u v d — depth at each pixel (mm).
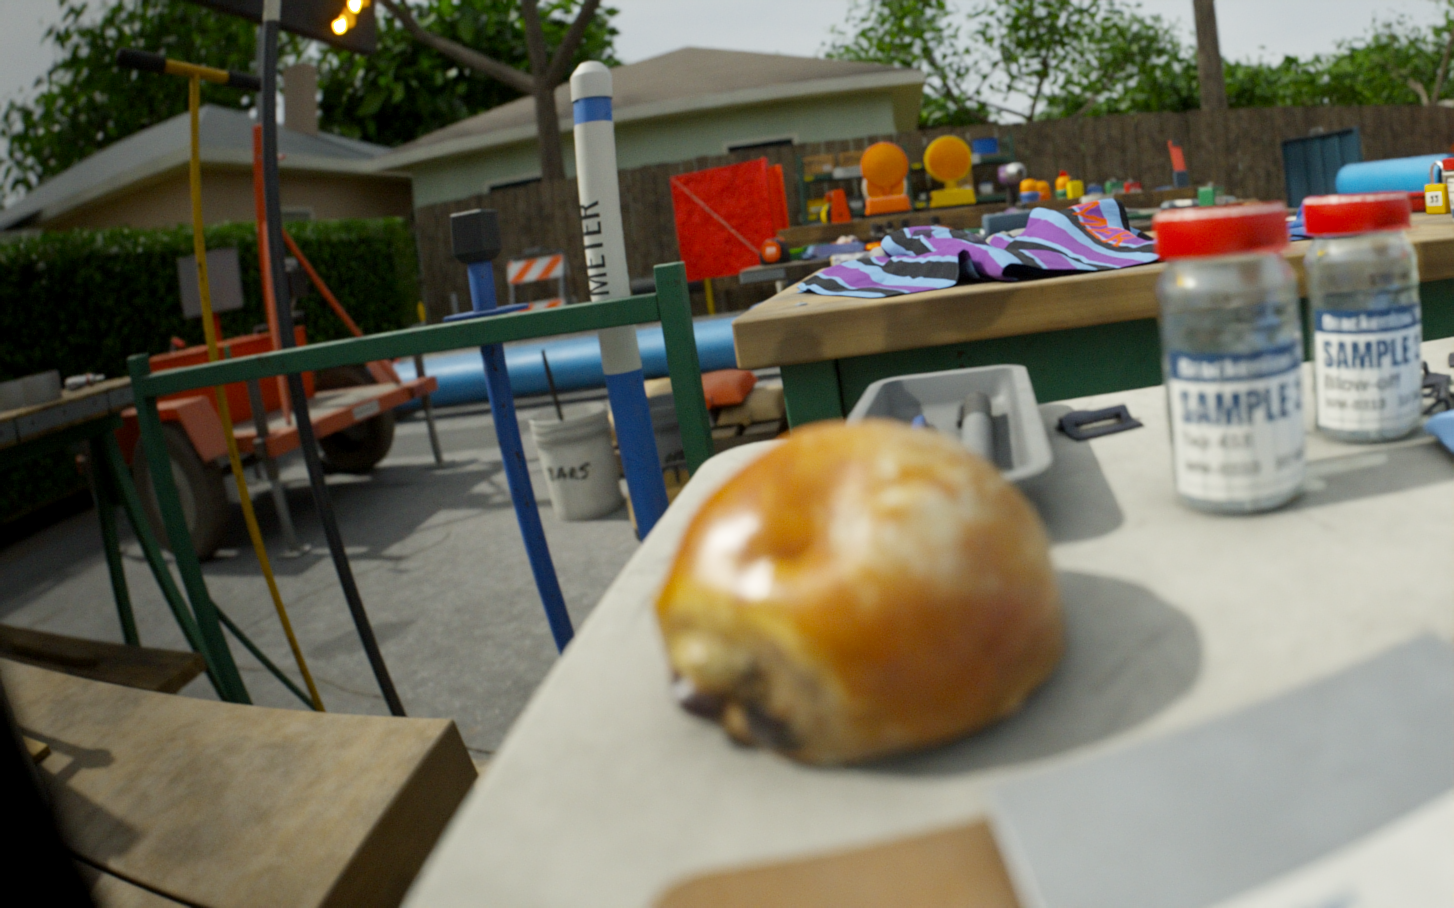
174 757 213
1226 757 127
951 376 439
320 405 2448
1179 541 252
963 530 158
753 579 147
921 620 144
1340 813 114
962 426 373
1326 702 139
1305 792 118
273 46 672
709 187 3041
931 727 143
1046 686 175
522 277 6337
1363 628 184
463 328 722
